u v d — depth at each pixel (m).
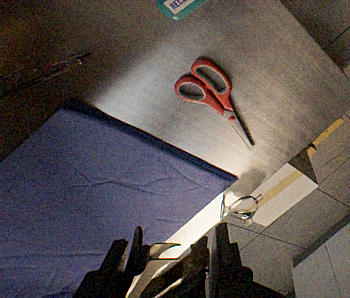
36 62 0.283
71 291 0.436
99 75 0.311
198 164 0.418
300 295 2.073
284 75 0.399
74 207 0.376
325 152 1.844
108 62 0.308
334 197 2.139
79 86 0.309
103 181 0.373
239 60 0.363
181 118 0.373
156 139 0.373
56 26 0.275
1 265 0.375
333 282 1.986
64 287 0.430
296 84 0.415
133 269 0.116
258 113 0.415
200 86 0.349
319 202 2.099
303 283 2.121
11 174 0.325
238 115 0.404
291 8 1.270
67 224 0.385
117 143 0.352
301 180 0.942
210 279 0.137
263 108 0.414
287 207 0.986
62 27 0.277
